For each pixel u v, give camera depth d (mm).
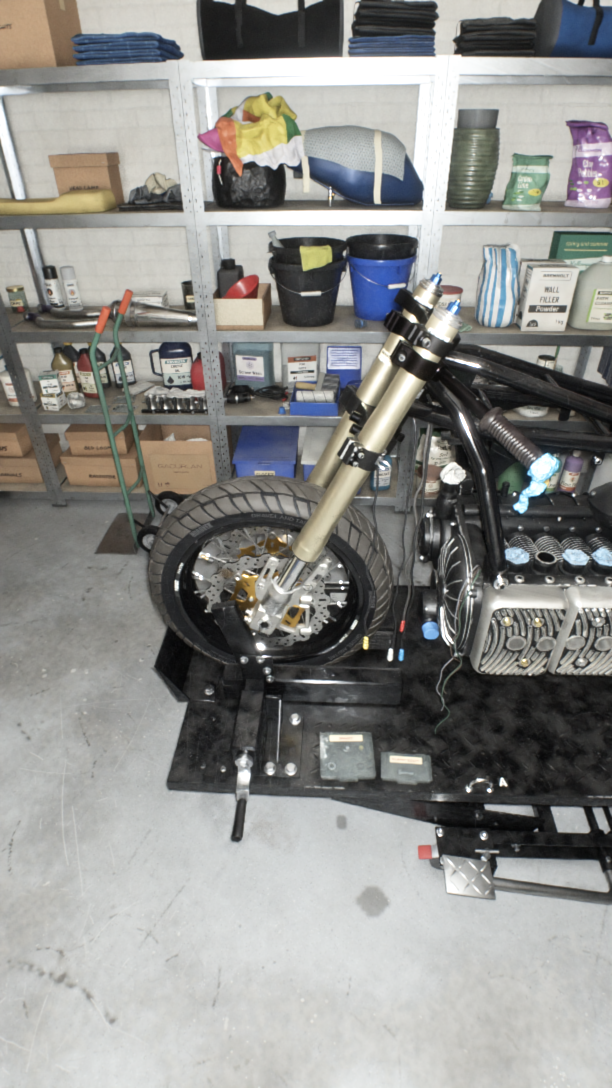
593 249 2343
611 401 1121
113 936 1358
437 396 1009
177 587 1331
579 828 1561
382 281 2334
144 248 2586
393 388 944
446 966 1302
